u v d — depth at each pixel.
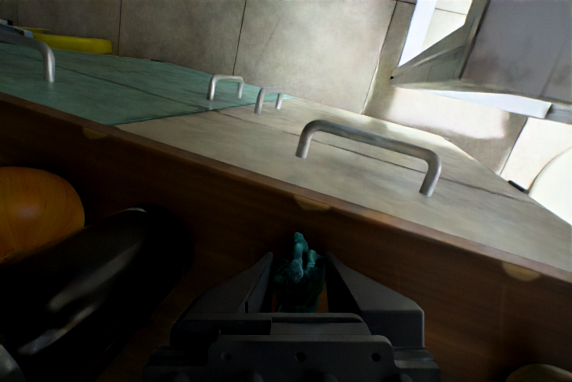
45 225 0.181
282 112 0.528
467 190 0.321
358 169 0.295
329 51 0.889
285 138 0.345
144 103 0.340
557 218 0.302
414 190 0.274
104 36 1.039
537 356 0.178
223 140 0.277
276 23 0.903
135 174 0.209
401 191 0.261
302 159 0.281
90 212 0.227
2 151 0.232
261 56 0.937
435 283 0.180
